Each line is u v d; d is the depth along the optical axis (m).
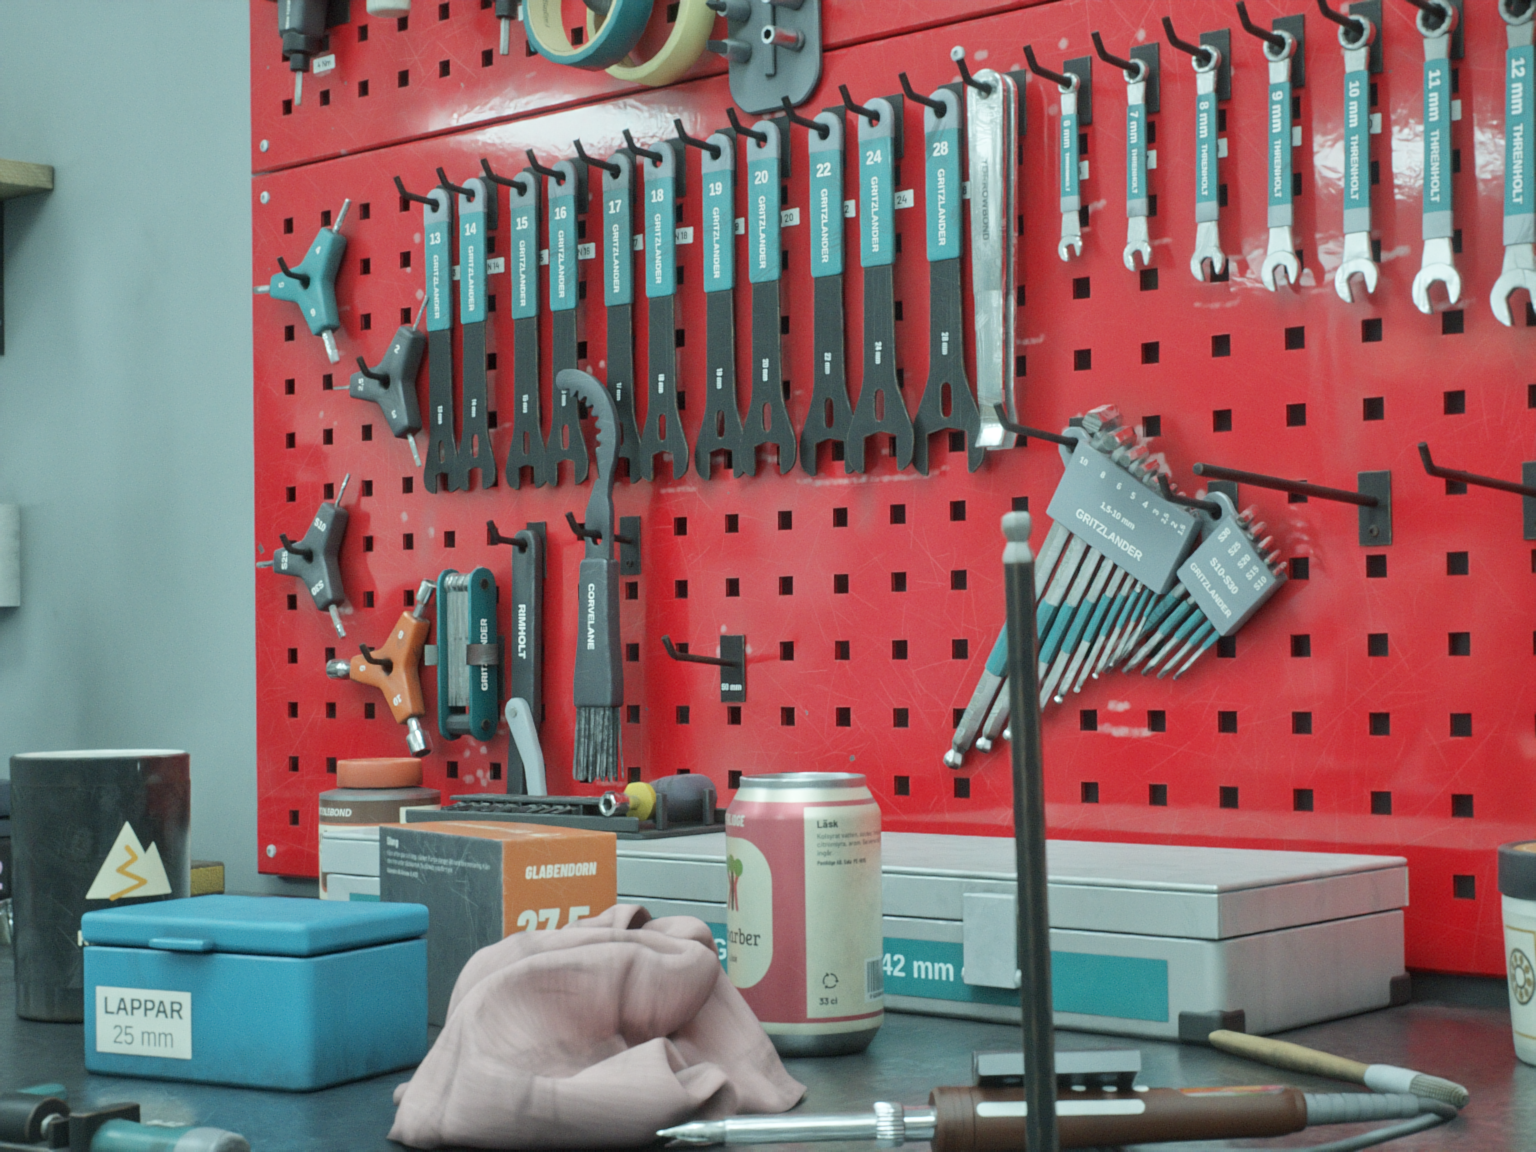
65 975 1.222
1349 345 1.288
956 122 1.445
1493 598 1.235
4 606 2.162
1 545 2.134
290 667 1.868
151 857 1.235
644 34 1.627
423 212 1.771
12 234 2.158
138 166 2.034
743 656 1.563
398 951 1.072
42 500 2.124
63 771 1.223
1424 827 1.259
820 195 1.513
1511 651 1.229
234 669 1.944
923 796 1.470
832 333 1.508
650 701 1.619
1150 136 1.391
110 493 2.057
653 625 1.618
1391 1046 1.103
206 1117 0.975
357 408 1.818
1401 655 1.268
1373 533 1.275
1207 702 1.343
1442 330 1.254
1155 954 1.125
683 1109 0.887
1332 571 1.294
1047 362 1.414
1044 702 1.402
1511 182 1.212
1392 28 1.274
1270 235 1.305
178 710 1.992
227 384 1.953
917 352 1.476
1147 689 1.368
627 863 1.335
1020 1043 1.125
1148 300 1.369
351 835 1.479
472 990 0.924
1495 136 1.236
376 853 1.464
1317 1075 1.027
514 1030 0.918
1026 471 1.423
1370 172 1.270
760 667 1.556
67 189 2.102
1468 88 1.246
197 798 1.975
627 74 1.591
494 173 1.722
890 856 1.273
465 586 1.692
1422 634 1.260
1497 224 1.235
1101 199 1.390
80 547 2.086
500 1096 0.890
